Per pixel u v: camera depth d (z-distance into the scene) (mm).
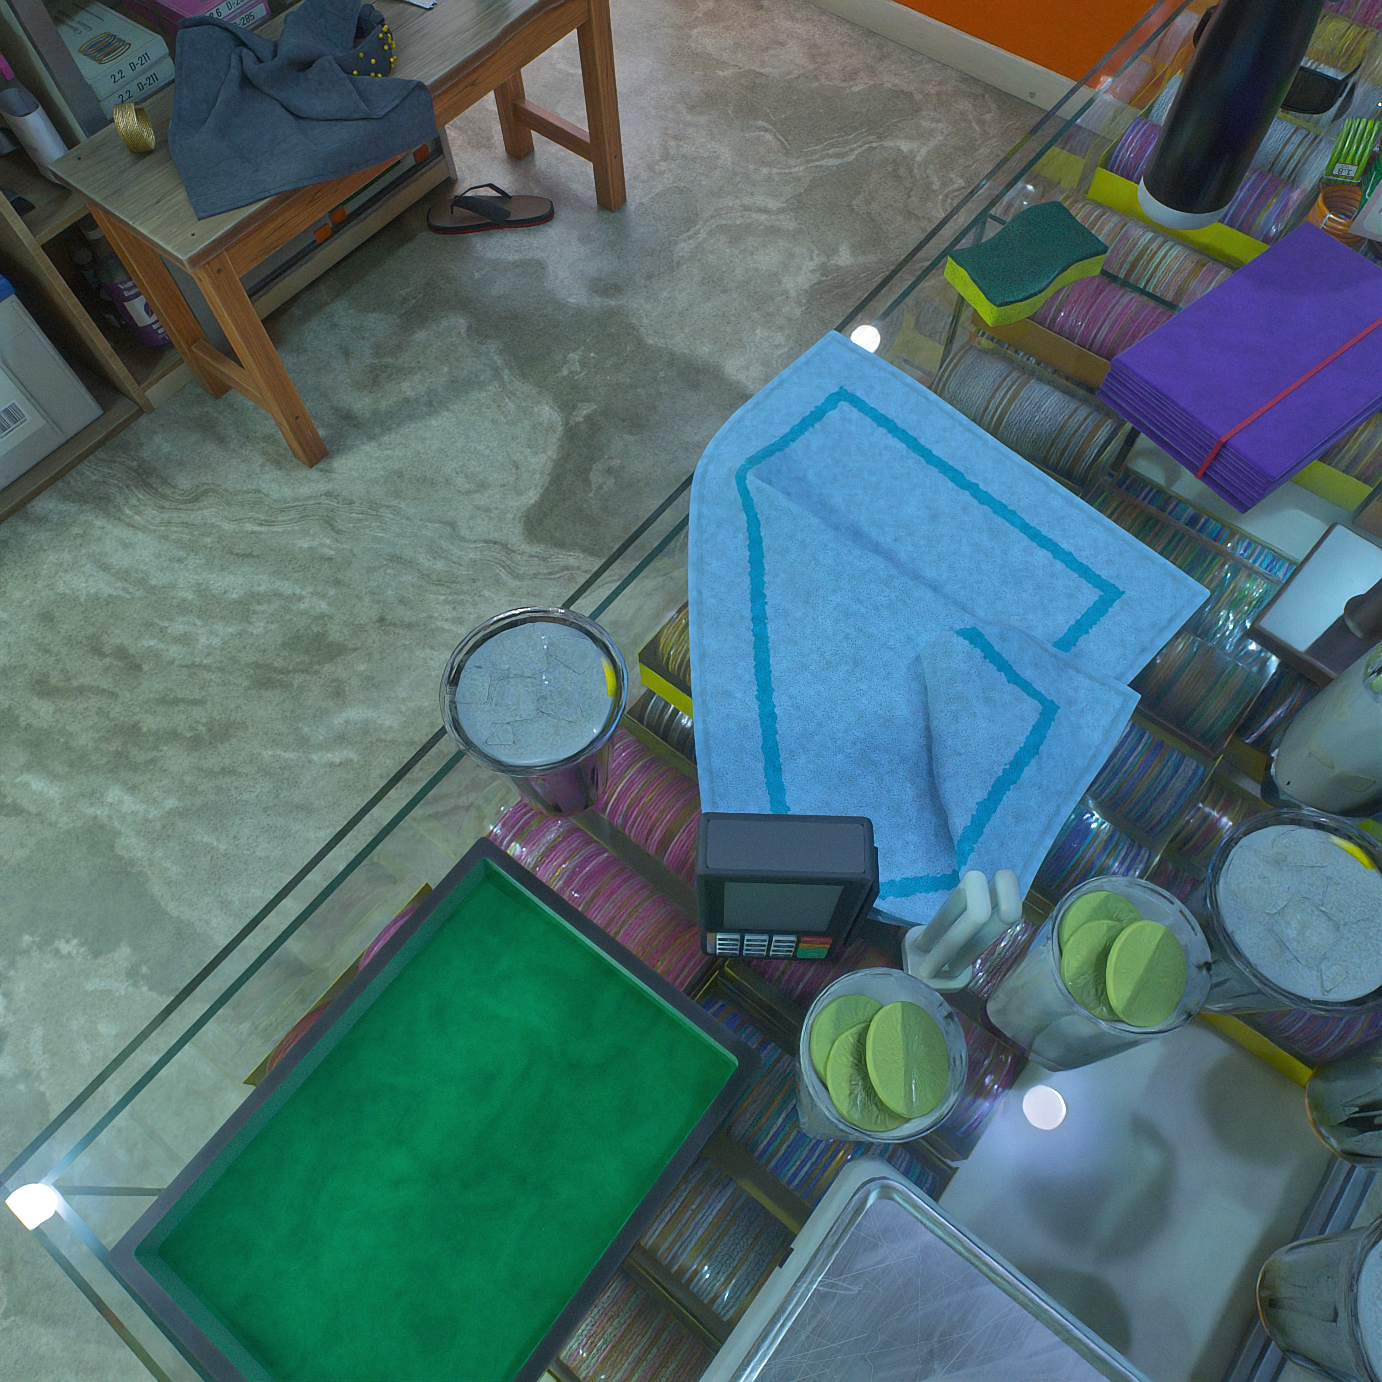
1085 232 813
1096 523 722
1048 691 657
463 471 1951
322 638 1799
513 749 528
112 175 1584
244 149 1583
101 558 1879
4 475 1906
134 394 1973
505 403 2022
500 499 1922
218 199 1551
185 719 1735
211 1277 527
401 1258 529
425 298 2148
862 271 2161
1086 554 711
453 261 2193
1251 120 757
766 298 2132
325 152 1593
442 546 1878
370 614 1818
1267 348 740
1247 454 699
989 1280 440
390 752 1703
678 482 1932
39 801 1675
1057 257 802
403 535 1890
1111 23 2159
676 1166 522
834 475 744
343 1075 568
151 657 1788
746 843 455
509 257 2196
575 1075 566
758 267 2171
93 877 1619
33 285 1841
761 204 2254
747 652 681
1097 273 825
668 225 2230
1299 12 695
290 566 1865
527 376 2051
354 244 2181
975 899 447
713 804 637
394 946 572
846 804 635
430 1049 573
